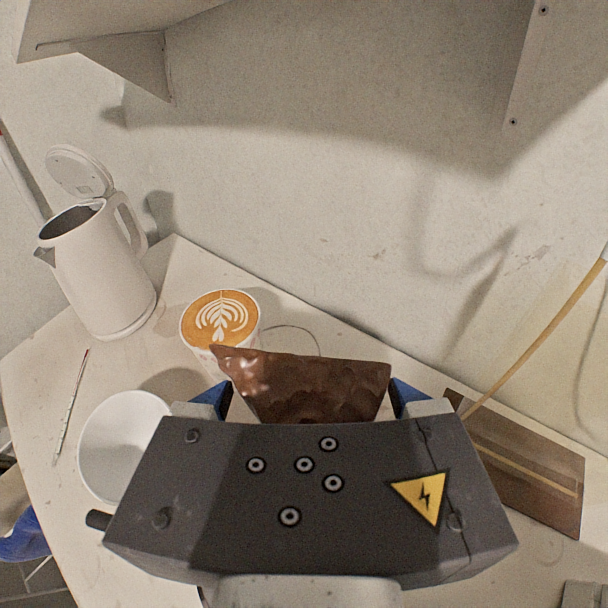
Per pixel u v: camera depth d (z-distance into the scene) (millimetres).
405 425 105
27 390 311
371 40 176
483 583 165
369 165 261
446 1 126
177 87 339
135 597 159
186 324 279
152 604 157
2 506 352
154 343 392
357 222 315
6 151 307
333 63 208
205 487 81
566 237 174
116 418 249
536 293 219
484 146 181
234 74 274
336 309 436
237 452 96
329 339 400
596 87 104
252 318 285
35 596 384
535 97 133
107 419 240
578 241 168
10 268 405
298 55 219
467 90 161
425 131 205
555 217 172
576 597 125
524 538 187
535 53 114
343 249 354
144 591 164
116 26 206
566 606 127
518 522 200
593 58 96
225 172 399
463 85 161
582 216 156
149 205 658
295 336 404
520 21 107
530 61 119
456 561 53
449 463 85
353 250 345
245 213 431
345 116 240
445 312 309
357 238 330
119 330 378
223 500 77
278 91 261
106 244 319
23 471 226
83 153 259
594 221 151
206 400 138
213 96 314
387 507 73
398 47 169
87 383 333
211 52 267
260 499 78
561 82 116
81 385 330
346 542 63
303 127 276
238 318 285
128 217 415
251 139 329
